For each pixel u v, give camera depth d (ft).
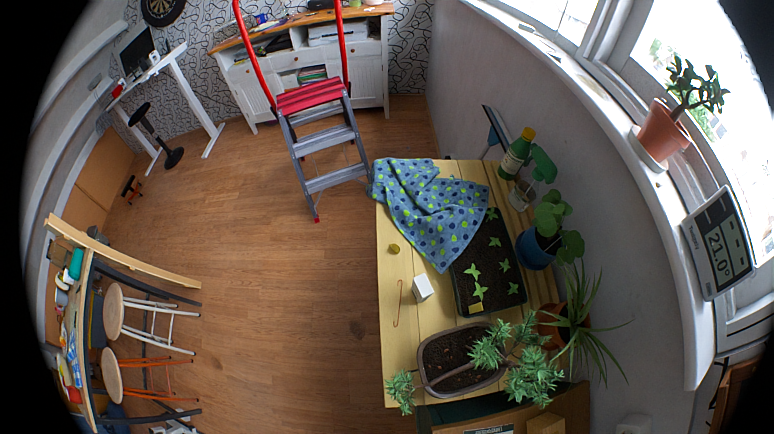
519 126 2.021
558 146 1.494
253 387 3.005
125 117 3.597
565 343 1.051
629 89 0.815
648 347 0.633
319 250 4.378
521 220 1.808
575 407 0.920
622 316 0.889
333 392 3.151
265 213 4.736
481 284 1.411
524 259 1.593
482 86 2.714
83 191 2.797
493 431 0.912
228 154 5.679
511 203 1.817
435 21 4.435
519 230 1.757
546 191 1.728
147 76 2.463
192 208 4.756
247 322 3.597
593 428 0.799
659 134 0.516
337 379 3.270
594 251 1.194
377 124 6.160
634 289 0.829
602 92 0.922
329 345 3.549
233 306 3.711
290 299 3.890
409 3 4.243
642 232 0.797
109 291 1.542
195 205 4.804
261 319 3.658
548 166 1.340
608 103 0.861
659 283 0.653
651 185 0.587
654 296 0.675
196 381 2.793
